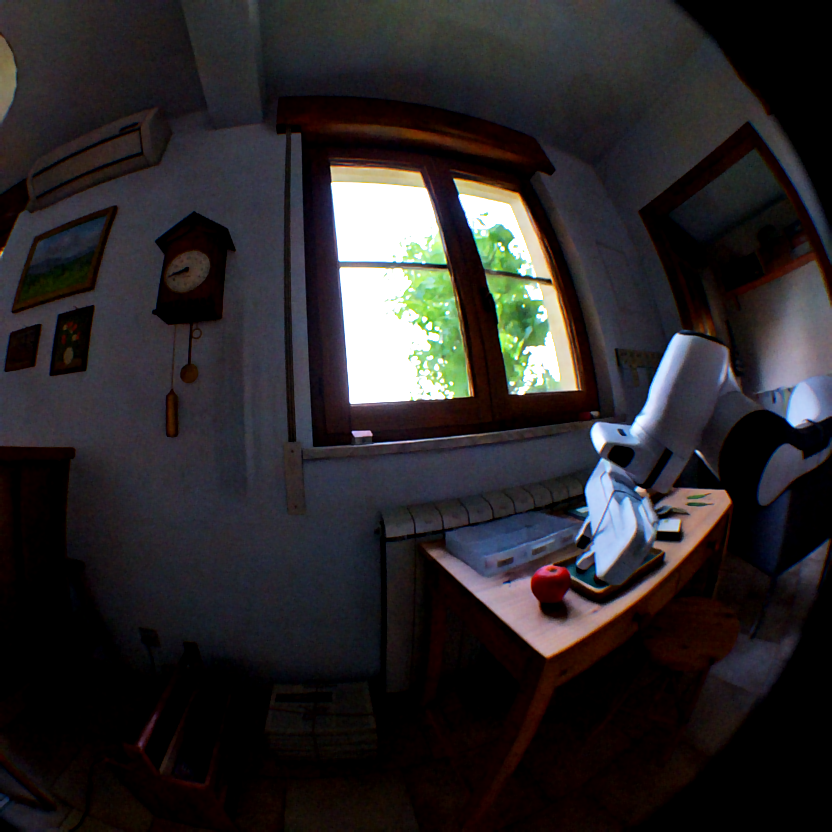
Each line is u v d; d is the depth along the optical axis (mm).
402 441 889
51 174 792
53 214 934
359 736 468
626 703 273
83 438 817
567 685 511
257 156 995
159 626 744
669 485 175
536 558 462
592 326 1021
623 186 997
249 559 800
